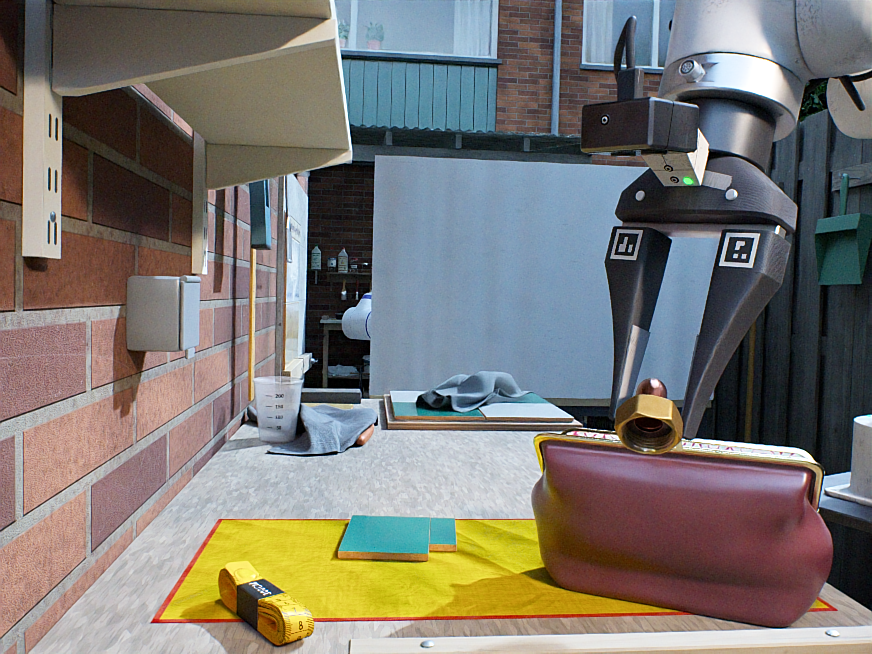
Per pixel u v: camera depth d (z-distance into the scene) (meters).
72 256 0.505
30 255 0.430
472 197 2.641
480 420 1.221
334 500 0.781
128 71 0.437
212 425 0.984
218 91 0.620
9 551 0.422
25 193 0.428
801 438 2.748
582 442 0.534
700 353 0.380
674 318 2.722
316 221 7.539
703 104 0.392
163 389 0.742
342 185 7.548
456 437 1.144
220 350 1.027
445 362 2.662
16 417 0.428
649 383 0.386
